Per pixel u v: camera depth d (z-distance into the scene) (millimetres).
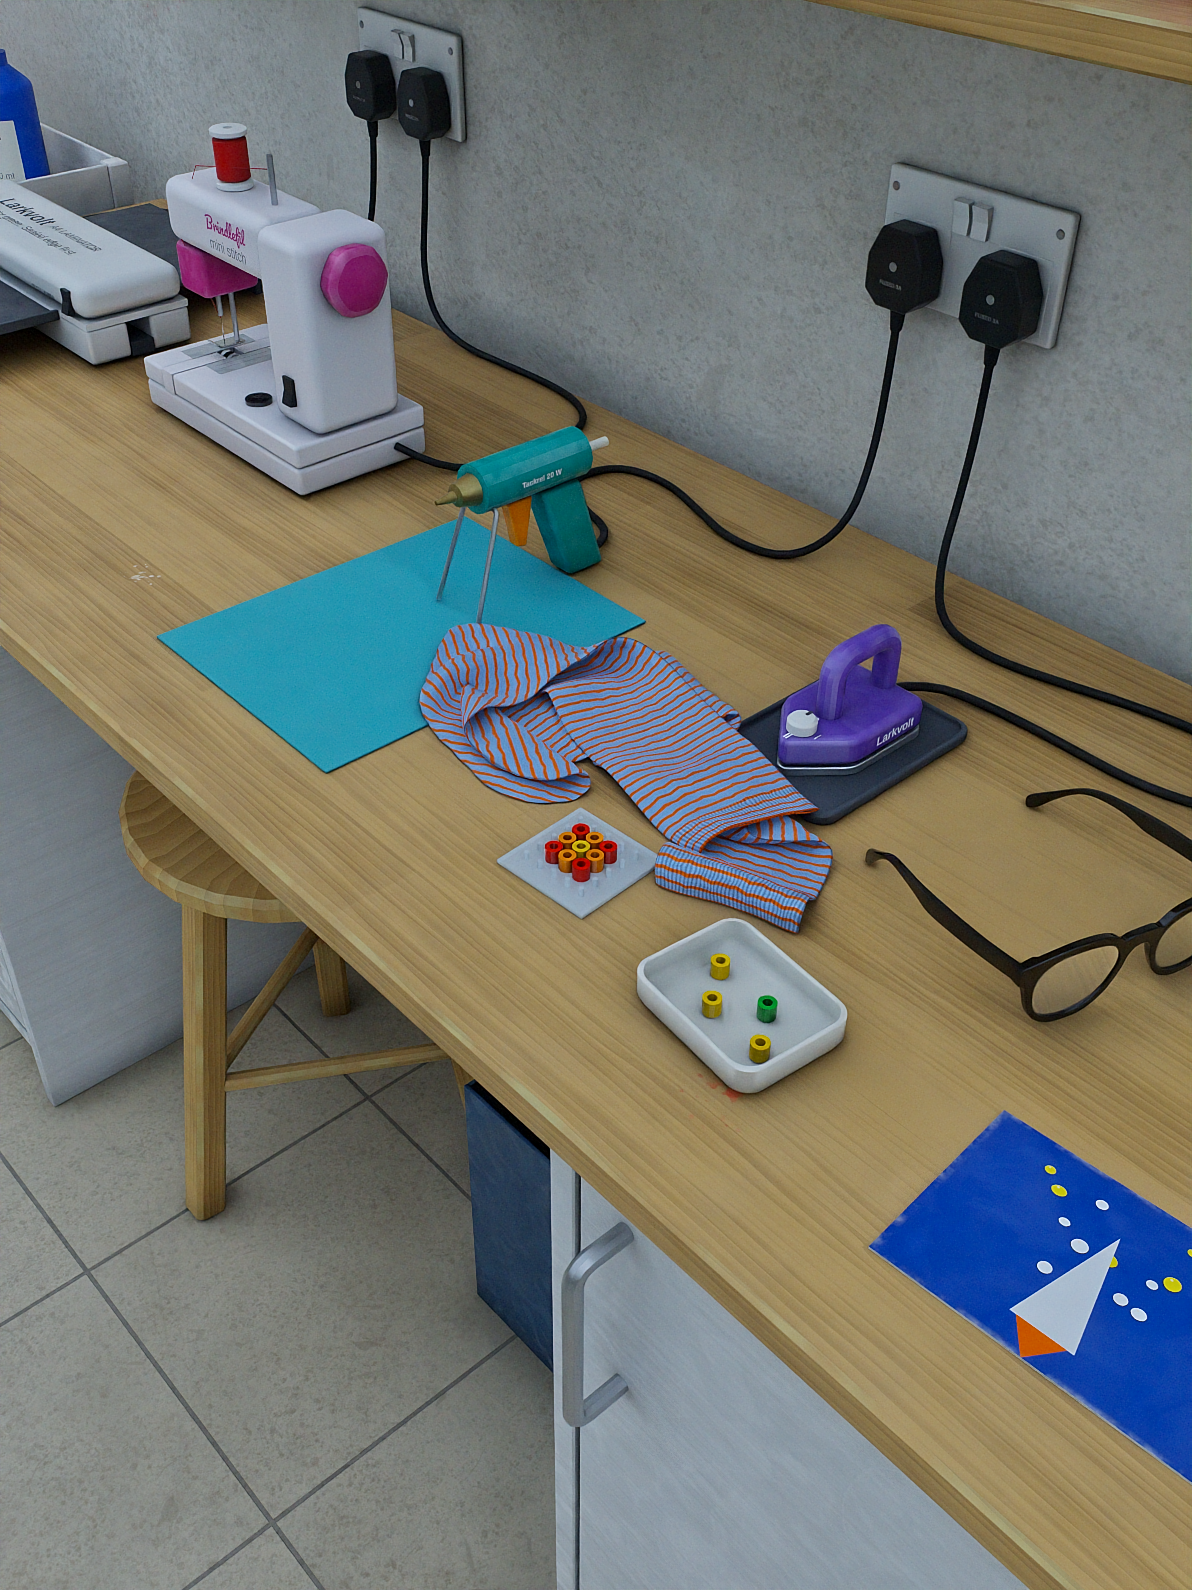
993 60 966
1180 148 900
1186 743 954
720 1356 720
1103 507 1037
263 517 1172
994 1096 728
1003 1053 750
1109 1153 702
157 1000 1699
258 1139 1639
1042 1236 665
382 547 1138
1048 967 734
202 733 951
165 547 1134
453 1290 1497
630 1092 728
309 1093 1690
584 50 1225
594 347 1361
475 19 1305
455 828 881
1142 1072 741
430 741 947
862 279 1110
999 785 918
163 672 1004
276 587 1091
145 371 1385
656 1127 711
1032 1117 718
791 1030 756
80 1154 1622
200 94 1681
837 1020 751
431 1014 770
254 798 901
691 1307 721
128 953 1639
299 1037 1755
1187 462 977
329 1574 1283
